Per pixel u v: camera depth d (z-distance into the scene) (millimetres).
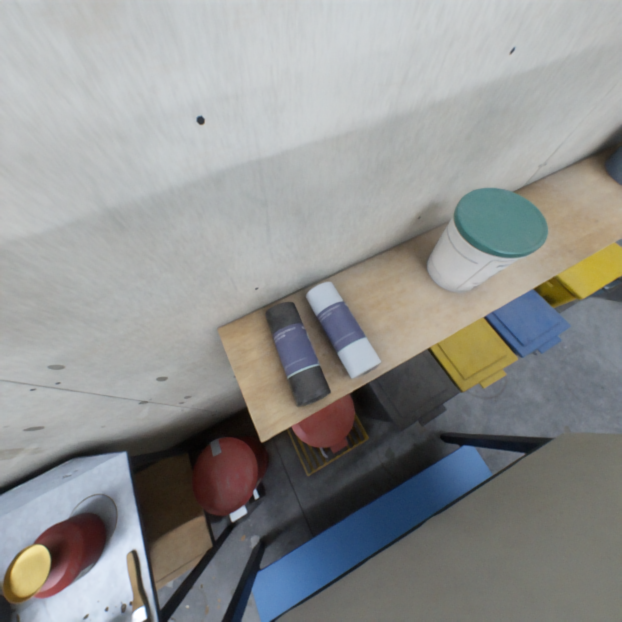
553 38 342
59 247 262
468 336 1243
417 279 607
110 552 787
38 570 656
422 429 1639
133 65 182
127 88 190
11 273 260
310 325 561
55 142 196
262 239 396
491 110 402
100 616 728
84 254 280
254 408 491
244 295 506
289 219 388
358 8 216
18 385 409
